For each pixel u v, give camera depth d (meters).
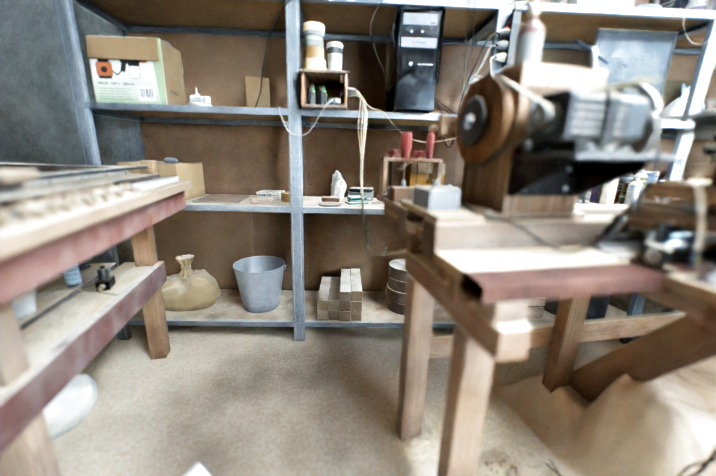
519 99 0.762
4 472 0.763
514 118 0.779
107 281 1.197
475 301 0.678
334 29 1.682
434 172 1.287
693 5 1.466
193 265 2.079
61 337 0.899
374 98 1.842
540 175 0.716
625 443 0.993
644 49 1.531
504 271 0.665
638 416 0.982
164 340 1.585
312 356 1.646
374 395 1.392
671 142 1.957
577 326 1.203
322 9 1.452
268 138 1.884
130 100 1.477
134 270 1.406
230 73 1.786
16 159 1.903
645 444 0.958
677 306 0.850
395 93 1.430
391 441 1.169
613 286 0.652
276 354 1.654
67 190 0.777
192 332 1.831
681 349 0.908
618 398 1.032
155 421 1.227
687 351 0.894
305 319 1.776
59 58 1.769
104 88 1.460
